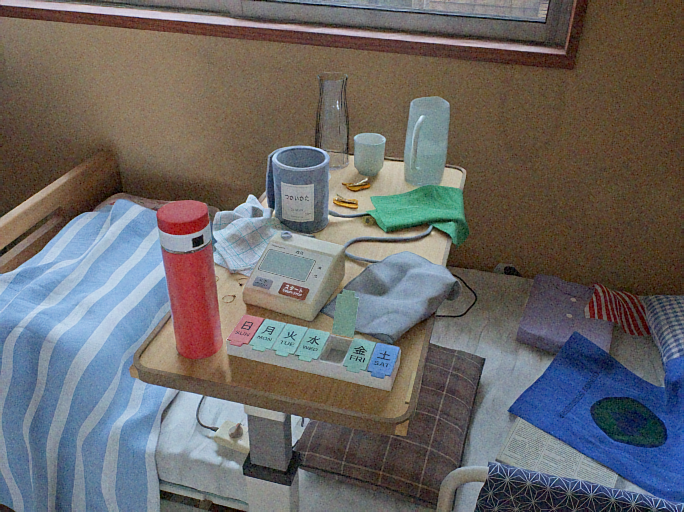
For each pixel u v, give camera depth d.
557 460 1.194
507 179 1.690
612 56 1.467
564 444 1.227
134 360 0.877
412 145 1.263
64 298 1.359
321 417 0.818
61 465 1.239
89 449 1.181
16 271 1.405
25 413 1.240
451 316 1.565
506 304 1.625
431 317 0.974
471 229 1.795
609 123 1.547
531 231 1.751
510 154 1.651
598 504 0.835
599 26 1.441
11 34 1.845
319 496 1.144
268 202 1.229
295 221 1.169
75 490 1.267
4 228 1.508
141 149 1.941
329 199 1.305
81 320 1.301
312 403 0.817
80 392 1.198
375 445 1.122
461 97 1.606
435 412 1.178
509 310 1.599
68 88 1.892
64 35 1.802
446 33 1.603
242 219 1.151
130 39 1.756
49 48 1.837
